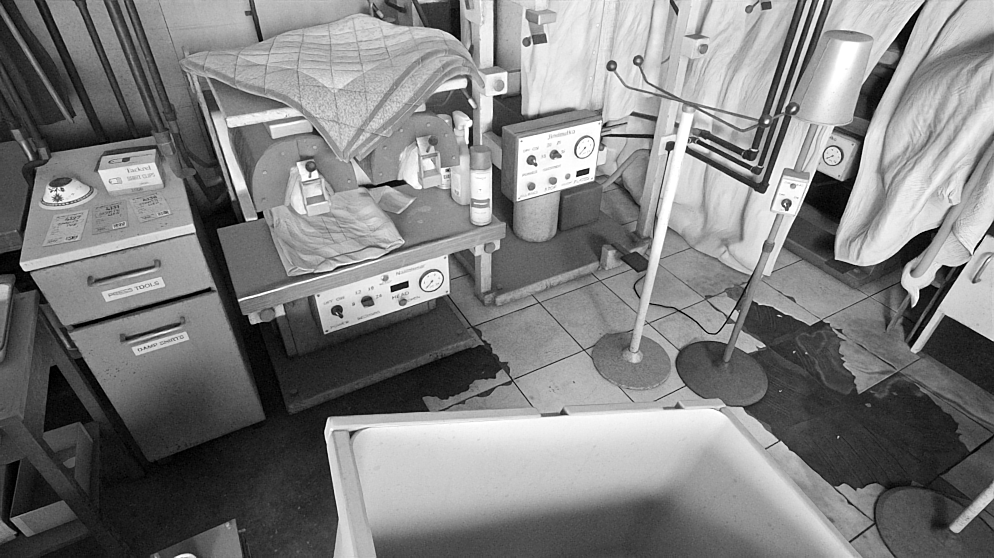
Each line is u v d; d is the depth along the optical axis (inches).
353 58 55.24
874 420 77.02
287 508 65.59
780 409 78.31
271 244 63.15
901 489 67.89
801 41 76.33
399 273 64.12
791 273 103.11
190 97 102.99
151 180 58.52
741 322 76.55
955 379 82.89
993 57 62.47
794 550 35.70
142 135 102.54
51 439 57.05
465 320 91.84
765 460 38.14
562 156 73.10
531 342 87.94
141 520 64.29
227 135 66.61
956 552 61.47
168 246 54.09
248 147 54.78
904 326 91.95
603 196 125.10
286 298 57.20
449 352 84.87
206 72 51.89
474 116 76.24
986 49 71.63
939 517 64.71
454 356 85.59
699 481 42.16
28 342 46.88
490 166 62.84
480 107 74.05
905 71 78.13
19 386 43.07
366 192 68.78
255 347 86.44
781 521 36.63
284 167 53.18
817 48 55.37
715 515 40.66
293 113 49.45
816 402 79.39
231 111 48.10
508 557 40.70
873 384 81.92
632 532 46.07
